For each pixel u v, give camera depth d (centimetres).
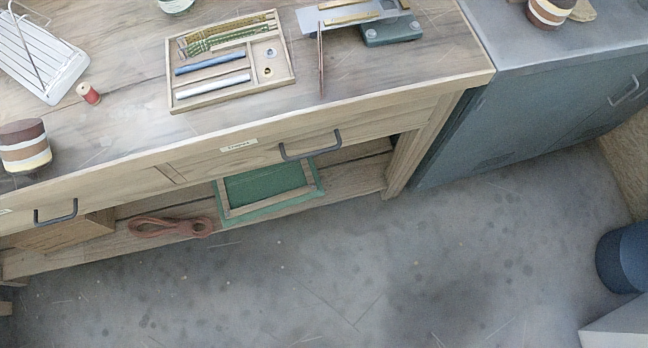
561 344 119.4
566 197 141.2
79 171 54.2
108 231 121.8
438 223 139.5
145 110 57.9
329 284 132.3
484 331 123.5
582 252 132.2
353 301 129.8
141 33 64.5
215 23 62.3
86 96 55.7
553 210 139.4
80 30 66.1
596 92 85.6
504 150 115.1
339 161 132.1
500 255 133.8
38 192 55.0
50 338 124.2
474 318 125.5
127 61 62.1
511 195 142.5
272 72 59.0
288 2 65.8
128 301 130.6
